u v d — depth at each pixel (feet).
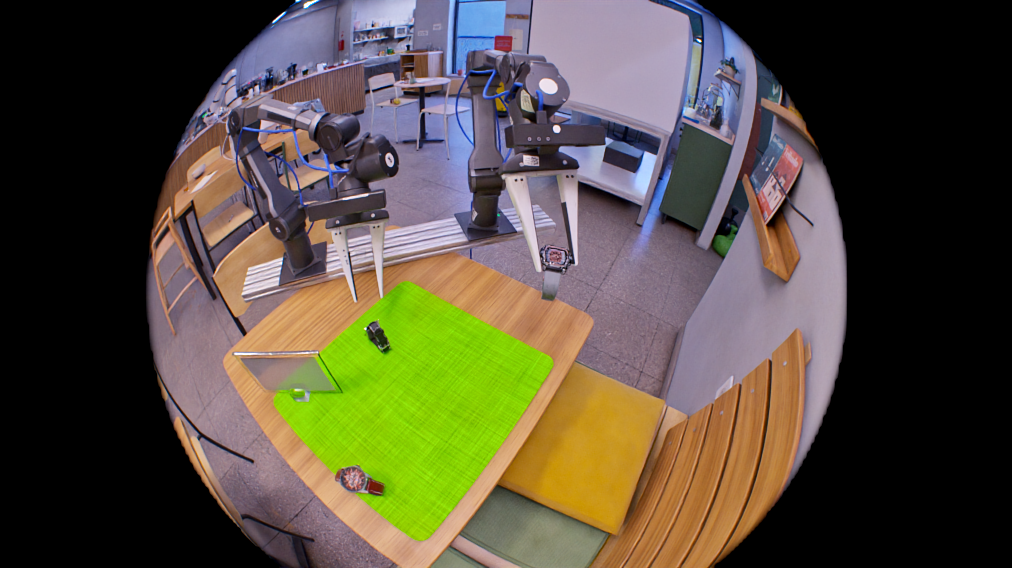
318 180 5.728
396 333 2.007
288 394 1.600
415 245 2.500
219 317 4.773
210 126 7.193
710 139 5.841
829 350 0.779
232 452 2.547
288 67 14.097
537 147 1.191
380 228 1.725
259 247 2.417
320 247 2.406
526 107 1.198
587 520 1.834
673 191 7.262
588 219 7.732
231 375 1.600
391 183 8.588
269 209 1.788
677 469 1.747
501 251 6.593
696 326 4.284
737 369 2.136
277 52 12.470
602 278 6.202
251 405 1.491
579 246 6.894
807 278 1.327
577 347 2.019
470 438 1.560
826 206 1.009
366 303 2.174
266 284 2.119
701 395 2.734
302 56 14.747
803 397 0.883
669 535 1.212
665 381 4.460
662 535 1.276
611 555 1.569
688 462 1.673
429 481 1.373
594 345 5.044
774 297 1.876
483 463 1.466
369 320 2.064
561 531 1.913
